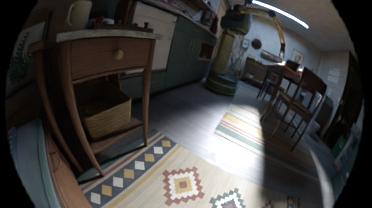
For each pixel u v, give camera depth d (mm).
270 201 370
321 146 947
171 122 895
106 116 389
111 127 438
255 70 3292
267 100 2271
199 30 1218
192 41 1214
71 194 113
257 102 1885
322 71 1537
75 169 332
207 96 1524
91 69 227
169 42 906
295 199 315
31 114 112
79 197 146
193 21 1009
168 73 1127
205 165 603
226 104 1443
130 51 313
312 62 1900
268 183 498
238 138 878
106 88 622
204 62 1782
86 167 378
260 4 1729
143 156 568
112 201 298
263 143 867
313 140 1096
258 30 2726
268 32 2558
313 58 1820
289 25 1805
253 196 423
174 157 615
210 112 1167
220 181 517
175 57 1100
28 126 78
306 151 806
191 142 755
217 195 439
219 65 1646
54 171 97
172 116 967
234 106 1440
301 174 511
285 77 1622
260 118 1234
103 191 319
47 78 337
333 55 819
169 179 487
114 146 564
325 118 1171
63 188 95
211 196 433
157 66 932
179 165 574
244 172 585
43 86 143
